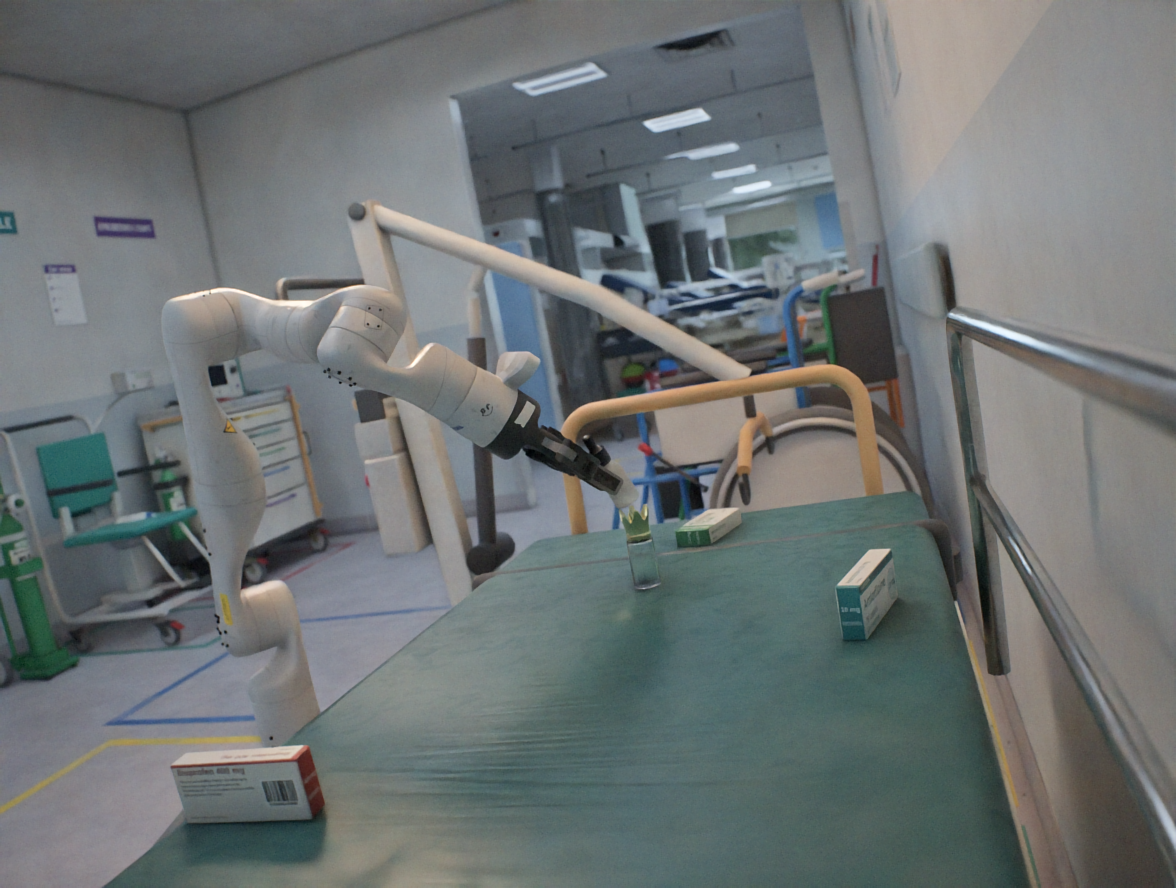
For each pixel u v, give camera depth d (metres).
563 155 9.394
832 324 3.186
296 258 5.401
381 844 0.570
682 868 0.485
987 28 0.924
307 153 5.264
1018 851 0.454
